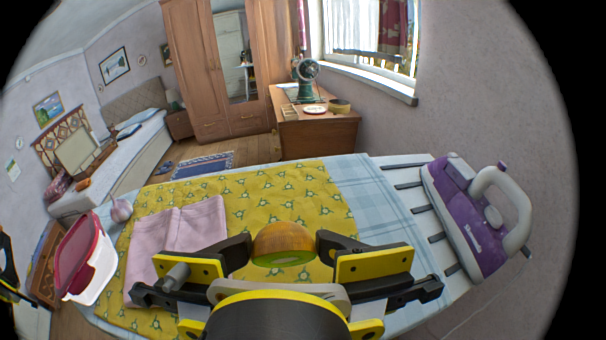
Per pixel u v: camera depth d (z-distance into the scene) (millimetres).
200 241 221
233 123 2134
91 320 121
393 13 255
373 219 232
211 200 278
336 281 77
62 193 949
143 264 195
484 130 209
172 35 1182
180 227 233
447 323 312
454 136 316
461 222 172
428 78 339
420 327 447
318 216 245
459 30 141
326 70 1143
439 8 147
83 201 922
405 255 71
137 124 1668
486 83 152
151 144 1912
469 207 163
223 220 251
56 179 886
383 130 676
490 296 178
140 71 1769
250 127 2208
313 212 251
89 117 1650
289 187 292
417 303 141
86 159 1196
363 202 256
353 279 74
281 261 143
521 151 111
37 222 673
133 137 1557
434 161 254
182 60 1435
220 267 79
